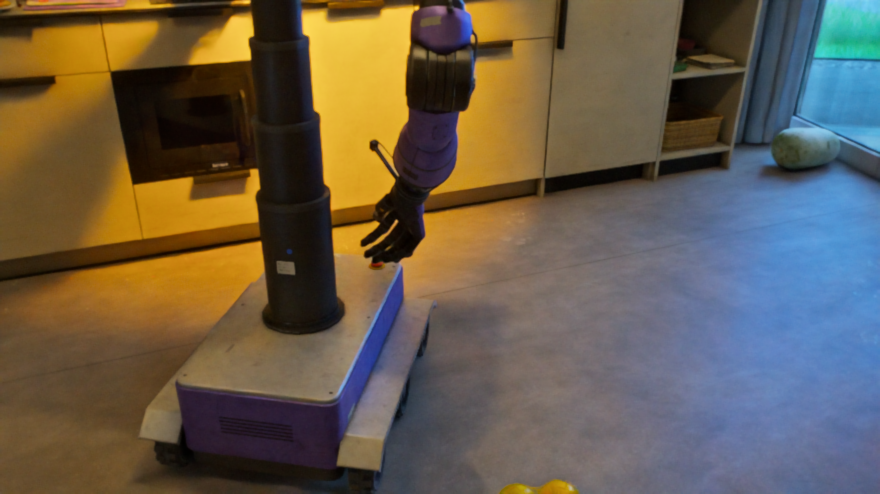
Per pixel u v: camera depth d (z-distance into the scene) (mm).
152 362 2099
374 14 2576
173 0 2369
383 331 1874
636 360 2114
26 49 2212
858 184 3384
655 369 2075
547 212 3081
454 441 1802
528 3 2786
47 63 2249
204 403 1565
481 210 3098
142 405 1925
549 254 2727
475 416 1888
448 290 2480
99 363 2094
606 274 2586
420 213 1802
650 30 3052
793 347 2177
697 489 1660
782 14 3593
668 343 2194
